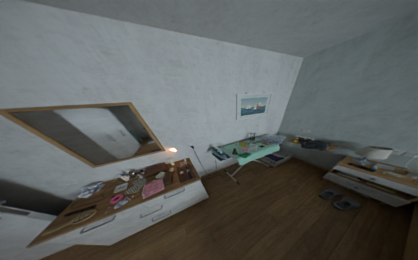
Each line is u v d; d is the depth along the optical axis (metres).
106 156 0.755
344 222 0.805
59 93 0.508
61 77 0.485
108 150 0.739
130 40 0.516
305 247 0.690
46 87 0.481
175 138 0.945
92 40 0.467
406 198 0.769
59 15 0.403
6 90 0.440
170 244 0.777
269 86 1.112
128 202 0.632
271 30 0.635
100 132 0.660
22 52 0.411
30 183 0.652
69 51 0.456
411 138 0.793
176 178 0.814
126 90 0.612
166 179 0.768
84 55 0.479
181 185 0.731
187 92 0.772
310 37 0.748
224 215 0.946
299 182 1.237
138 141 0.799
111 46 0.500
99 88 0.559
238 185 1.285
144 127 0.762
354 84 0.905
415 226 0.625
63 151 0.638
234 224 0.866
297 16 0.548
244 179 1.379
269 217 0.893
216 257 0.686
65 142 0.610
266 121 1.458
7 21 0.368
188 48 0.633
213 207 1.033
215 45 0.687
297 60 1.086
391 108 0.808
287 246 0.704
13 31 0.382
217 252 0.709
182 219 0.948
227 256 0.685
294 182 1.244
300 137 1.388
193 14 0.477
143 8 0.427
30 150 0.571
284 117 1.576
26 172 0.614
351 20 0.618
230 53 0.756
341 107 1.031
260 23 0.570
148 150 0.879
